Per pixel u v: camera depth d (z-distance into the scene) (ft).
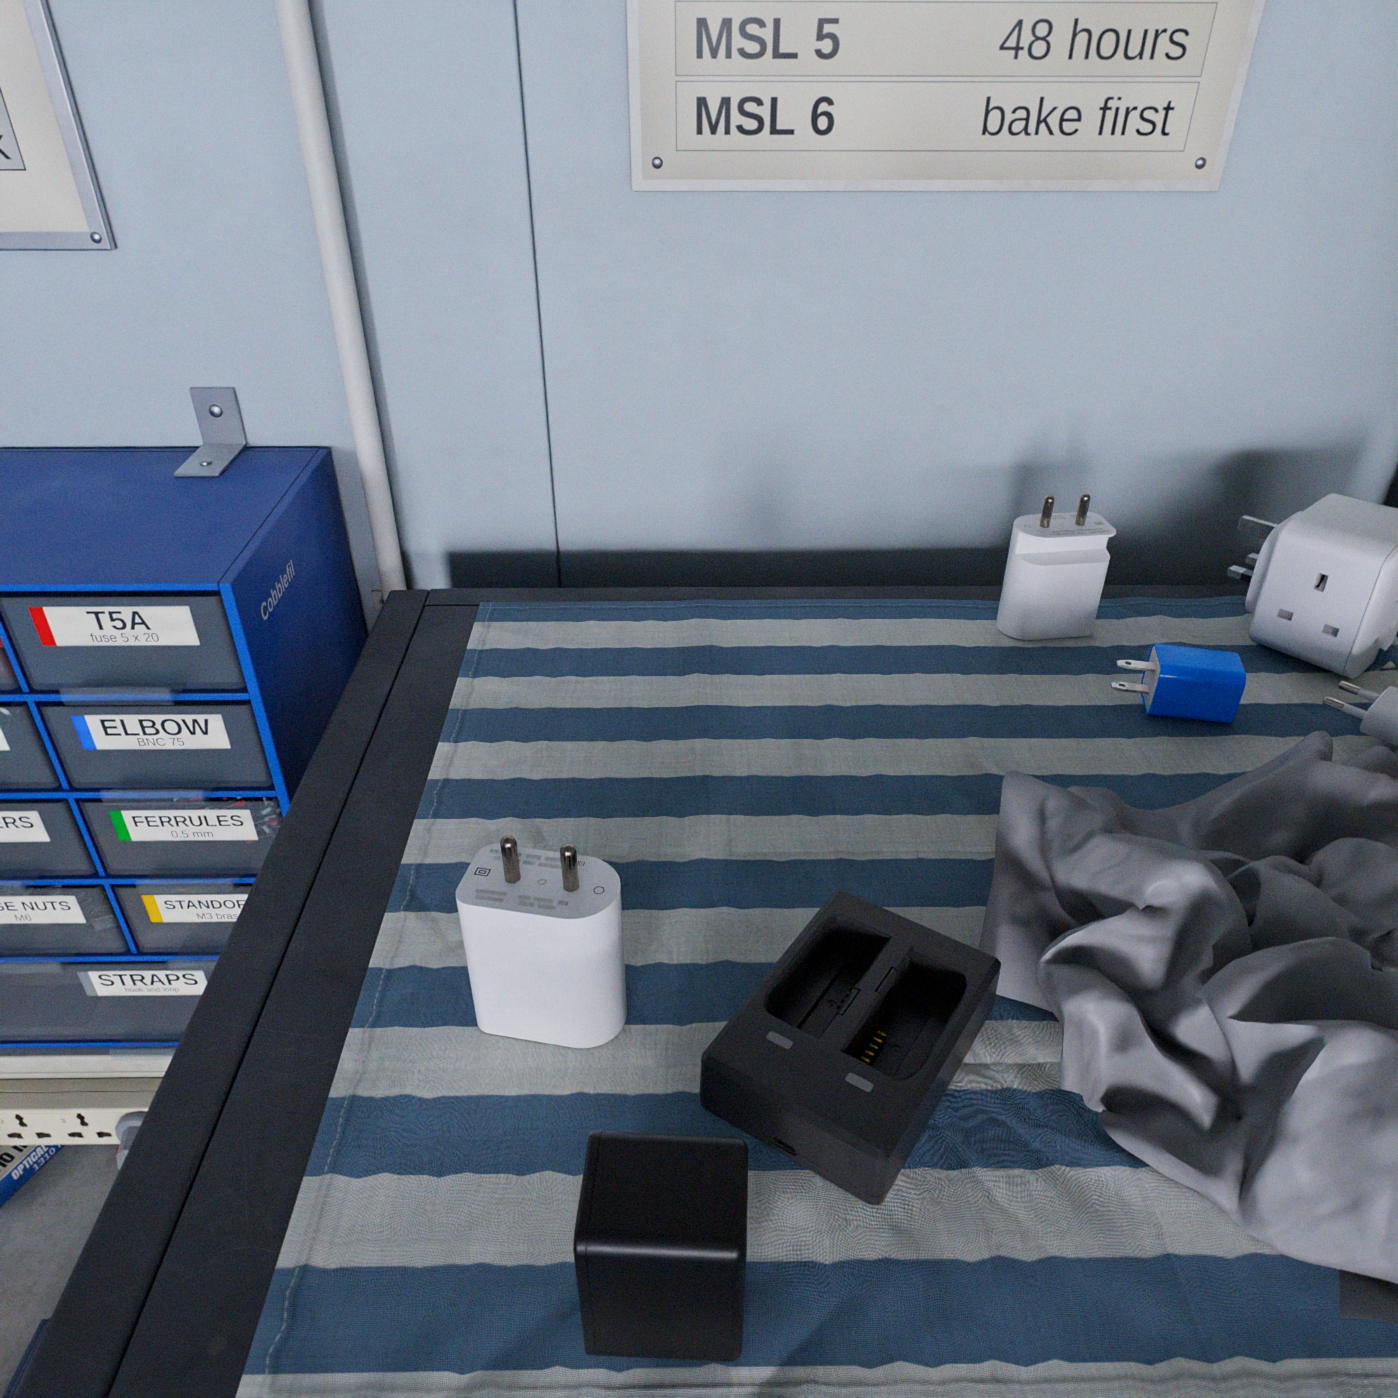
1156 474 2.199
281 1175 1.058
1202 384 2.097
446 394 2.085
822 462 2.174
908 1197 1.037
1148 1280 0.972
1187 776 1.580
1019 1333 0.935
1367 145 1.867
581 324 2.015
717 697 1.743
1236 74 1.792
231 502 1.904
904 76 1.786
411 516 2.226
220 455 2.069
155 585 1.655
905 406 2.112
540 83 1.796
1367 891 1.206
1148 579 2.334
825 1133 1.013
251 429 2.118
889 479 2.196
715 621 1.947
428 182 1.877
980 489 2.212
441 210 1.902
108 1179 2.636
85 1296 0.962
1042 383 2.091
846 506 2.228
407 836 1.472
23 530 1.807
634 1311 0.862
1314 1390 0.898
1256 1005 0.988
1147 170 1.871
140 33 1.748
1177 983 1.110
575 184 1.882
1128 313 2.019
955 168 1.864
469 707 1.722
